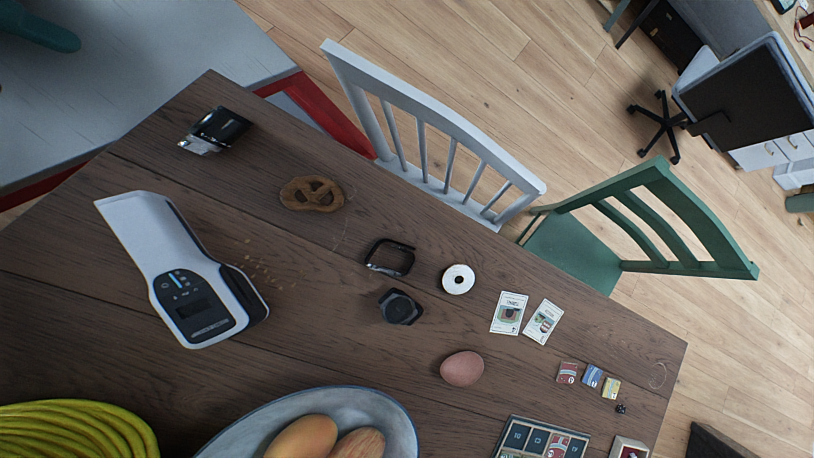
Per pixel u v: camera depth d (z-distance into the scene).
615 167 1.606
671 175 0.505
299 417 0.384
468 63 1.267
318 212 0.429
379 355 0.450
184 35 0.420
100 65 0.382
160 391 0.346
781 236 2.362
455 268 0.490
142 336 0.343
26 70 0.355
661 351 0.722
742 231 2.115
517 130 1.349
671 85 1.883
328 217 0.434
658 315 1.663
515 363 0.548
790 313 2.328
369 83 0.388
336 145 0.446
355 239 0.448
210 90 0.387
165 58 0.409
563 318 0.603
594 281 0.967
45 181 0.366
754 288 2.126
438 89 1.199
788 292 2.340
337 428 0.394
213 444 0.311
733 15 1.756
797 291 2.407
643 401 0.682
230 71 0.440
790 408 2.214
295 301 0.409
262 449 0.363
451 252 0.511
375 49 1.103
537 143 1.392
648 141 1.743
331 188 0.429
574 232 0.946
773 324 2.202
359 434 0.393
